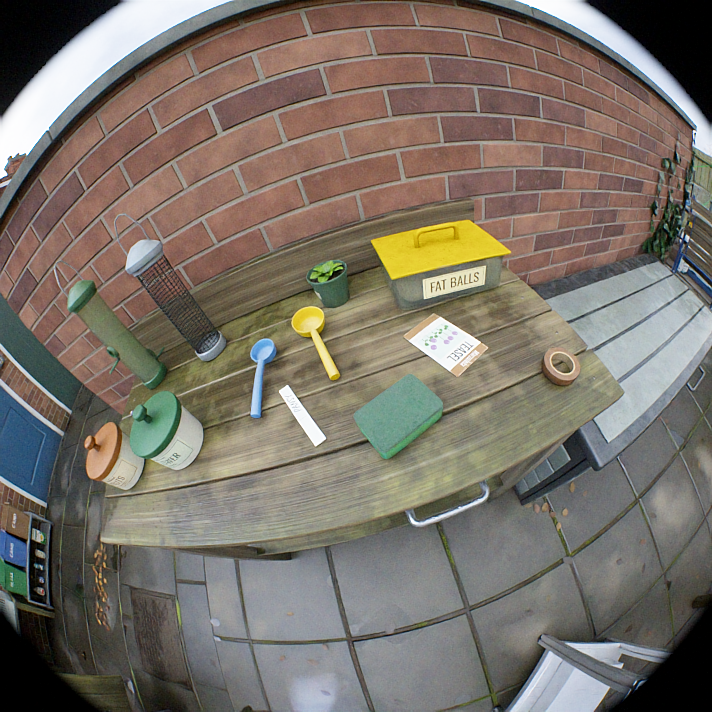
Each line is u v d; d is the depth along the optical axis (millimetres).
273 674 550
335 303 505
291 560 907
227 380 462
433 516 308
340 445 334
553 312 380
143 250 319
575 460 472
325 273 492
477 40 231
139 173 335
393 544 880
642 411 385
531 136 422
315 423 363
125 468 332
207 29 151
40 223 268
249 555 674
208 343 530
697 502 387
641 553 459
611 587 446
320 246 510
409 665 534
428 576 766
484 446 285
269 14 165
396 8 181
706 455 470
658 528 473
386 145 438
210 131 333
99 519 1137
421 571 786
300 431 360
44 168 188
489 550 765
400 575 794
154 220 423
